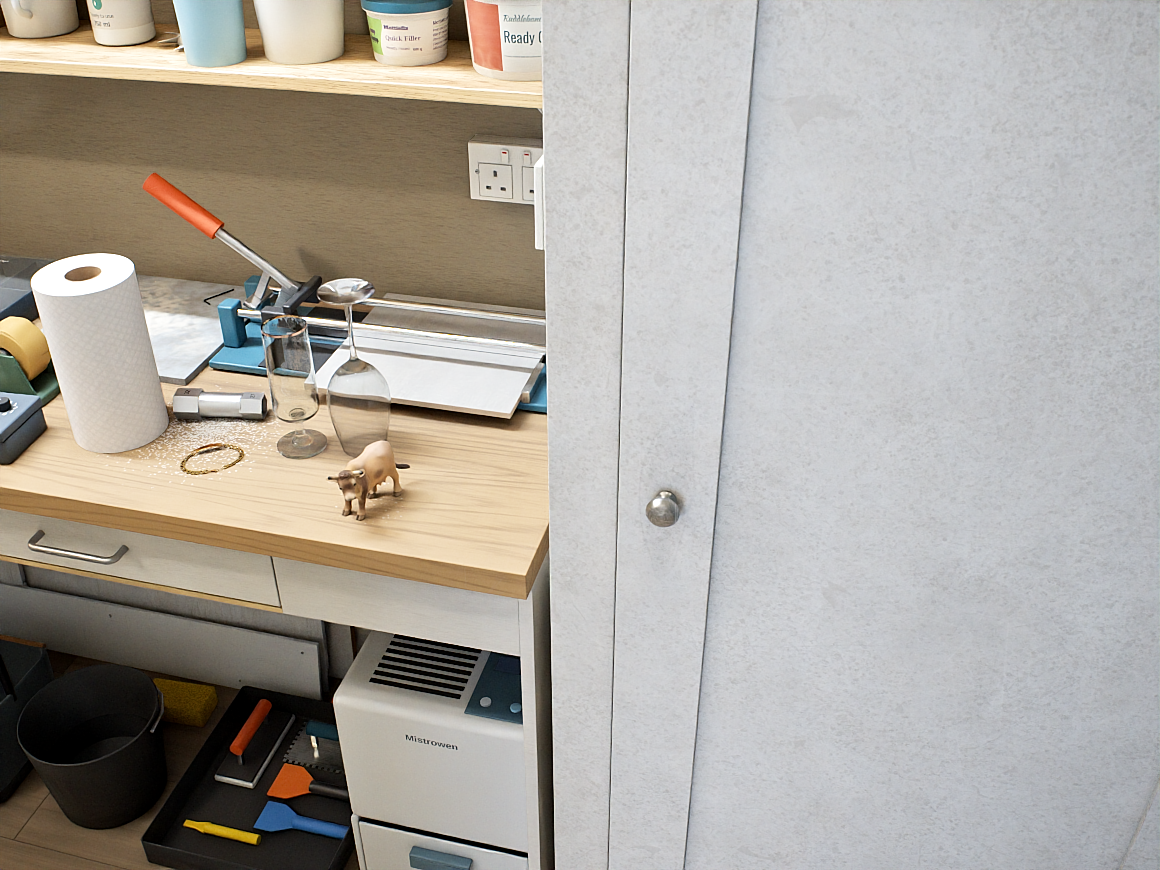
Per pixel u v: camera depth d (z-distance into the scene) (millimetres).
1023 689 1177
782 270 991
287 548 1345
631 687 1303
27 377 1564
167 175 1812
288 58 1467
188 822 1985
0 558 1538
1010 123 878
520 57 1384
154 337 1719
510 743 1584
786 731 1292
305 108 1690
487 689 1640
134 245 1903
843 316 1000
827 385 1041
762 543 1156
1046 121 870
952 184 915
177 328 1743
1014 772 1243
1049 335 963
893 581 1142
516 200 1647
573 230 1023
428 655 1702
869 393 1035
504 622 1366
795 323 1015
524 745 1480
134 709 2093
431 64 1470
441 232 1749
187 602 2251
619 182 988
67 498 1394
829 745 1288
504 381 1576
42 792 2053
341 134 1699
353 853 1953
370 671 1673
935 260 952
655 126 941
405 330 1603
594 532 1207
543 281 1752
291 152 1736
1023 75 856
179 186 1818
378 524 1352
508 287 1773
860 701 1240
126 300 1397
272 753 2121
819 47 882
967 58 860
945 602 1141
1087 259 920
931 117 890
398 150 1691
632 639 1261
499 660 1689
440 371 1599
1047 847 1294
